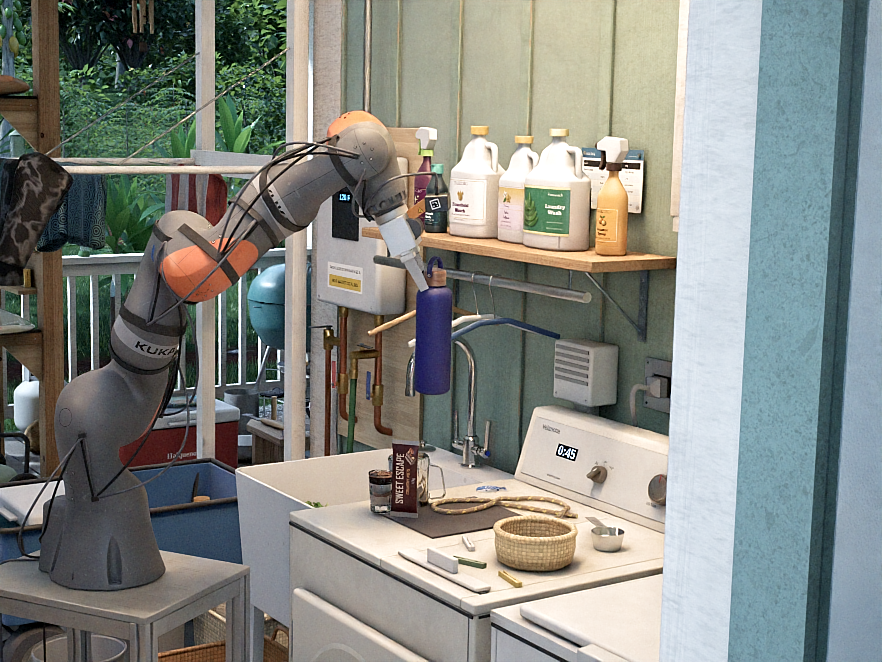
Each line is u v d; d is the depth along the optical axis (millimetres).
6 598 3000
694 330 1557
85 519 3016
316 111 4439
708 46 1512
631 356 3321
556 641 2341
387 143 2830
